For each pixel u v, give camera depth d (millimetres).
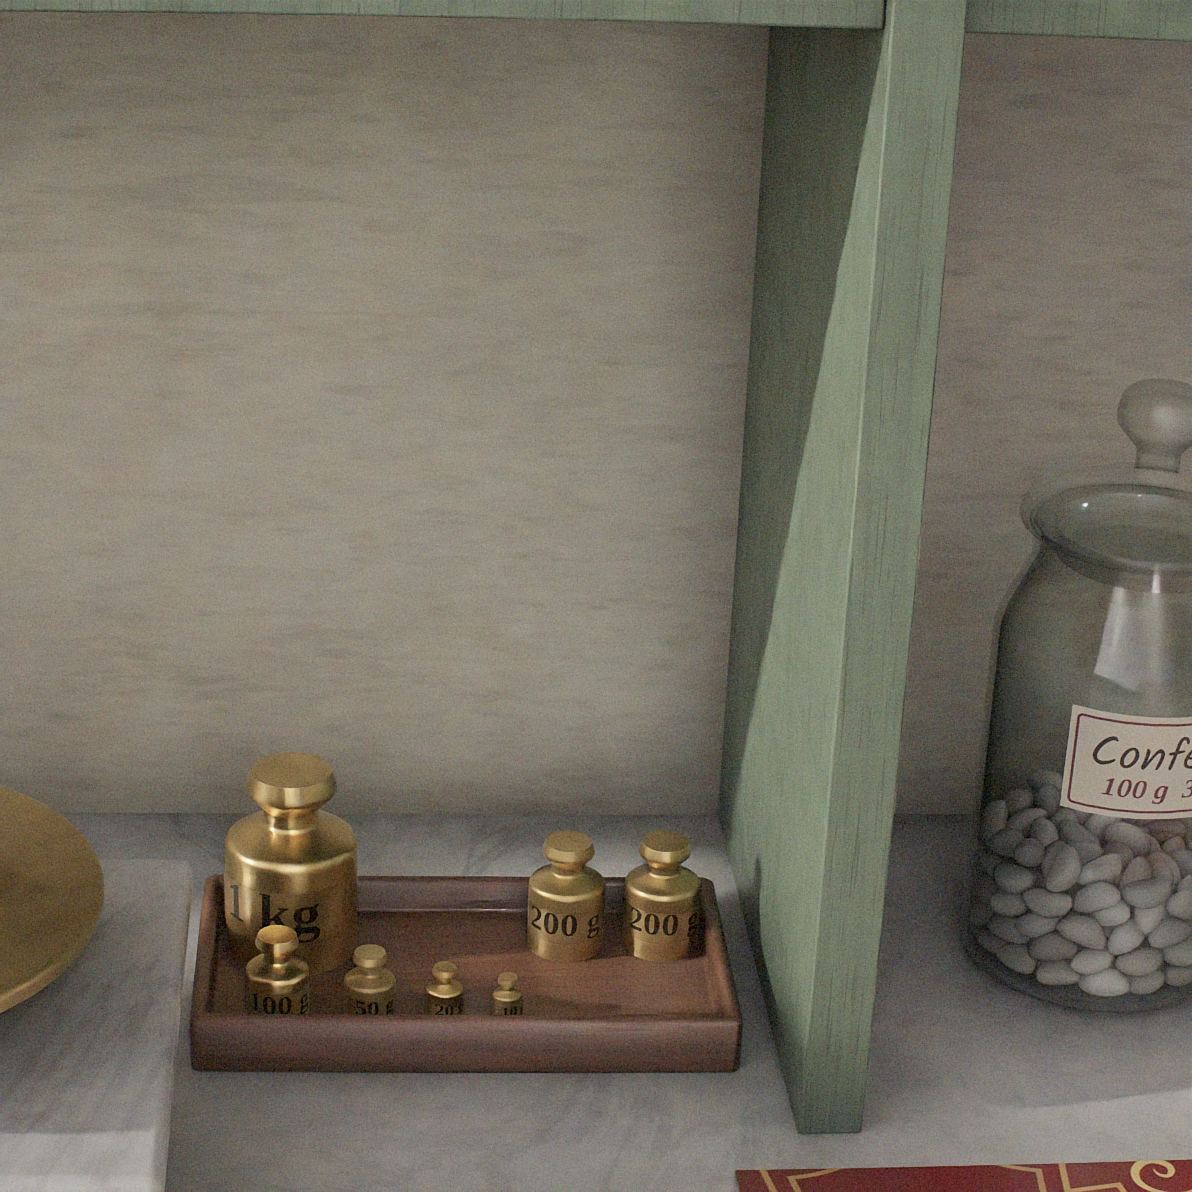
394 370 1090
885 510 874
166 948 869
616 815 1174
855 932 934
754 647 1078
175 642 1128
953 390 1111
